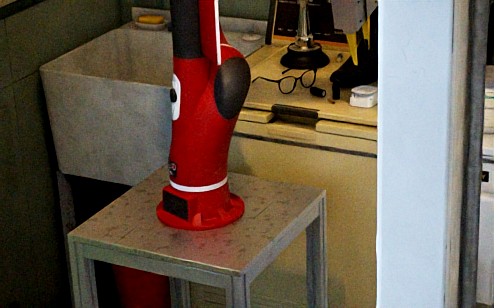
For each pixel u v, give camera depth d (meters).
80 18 3.859
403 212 1.454
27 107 3.674
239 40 3.762
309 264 2.917
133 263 2.627
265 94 3.128
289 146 3.038
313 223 2.874
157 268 2.599
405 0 1.348
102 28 3.983
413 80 1.381
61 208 3.776
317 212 2.836
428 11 1.340
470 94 1.404
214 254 2.566
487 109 2.838
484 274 2.889
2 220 3.646
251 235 2.644
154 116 3.432
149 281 3.788
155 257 2.587
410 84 1.385
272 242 2.618
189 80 2.598
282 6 3.561
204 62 2.598
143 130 3.474
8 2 3.513
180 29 2.559
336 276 3.123
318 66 3.307
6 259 3.694
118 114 3.492
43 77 3.571
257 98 3.102
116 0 4.034
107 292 4.064
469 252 1.480
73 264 2.713
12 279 3.738
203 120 2.616
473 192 1.446
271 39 3.580
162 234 2.665
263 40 3.752
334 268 3.116
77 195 3.998
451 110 1.375
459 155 1.417
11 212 3.681
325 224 2.889
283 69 3.312
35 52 3.668
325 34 3.501
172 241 2.631
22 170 3.699
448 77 1.359
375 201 2.979
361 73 3.146
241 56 2.672
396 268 1.490
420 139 1.406
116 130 3.523
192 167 2.654
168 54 3.886
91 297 2.760
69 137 3.623
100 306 3.977
